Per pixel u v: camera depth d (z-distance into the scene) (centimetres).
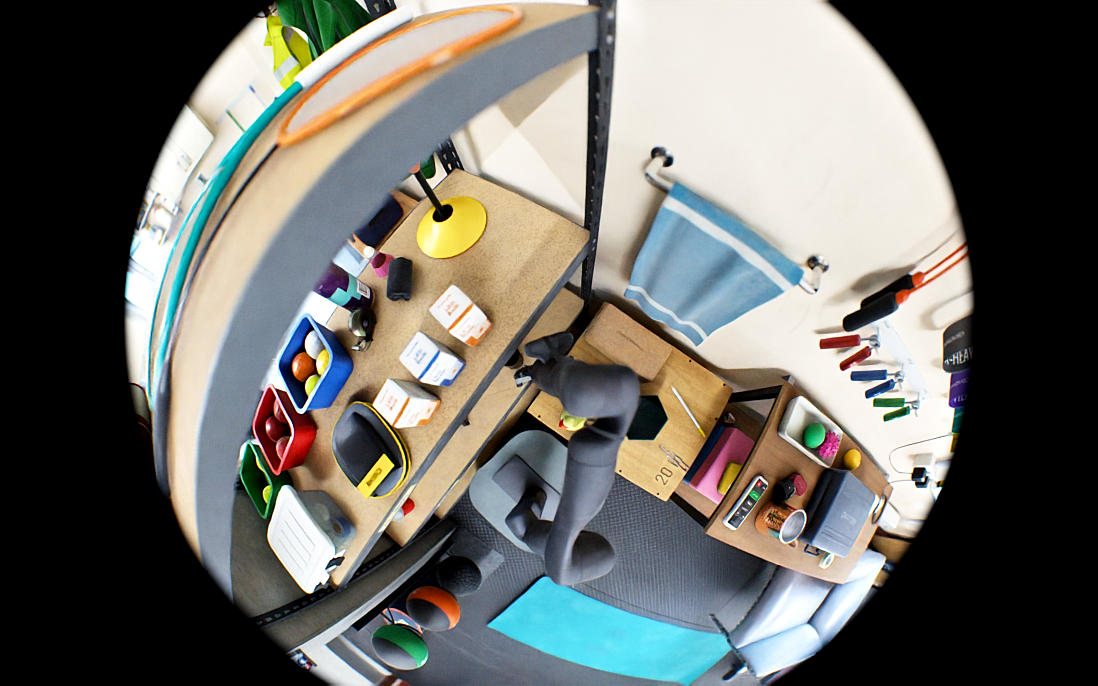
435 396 51.4
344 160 10.7
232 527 25.2
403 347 55.6
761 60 14.5
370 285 60.8
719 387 77.9
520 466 103.7
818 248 28.2
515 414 126.9
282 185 10.8
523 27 14.0
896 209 12.9
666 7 15.1
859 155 13.6
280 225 9.5
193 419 6.9
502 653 91.1
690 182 37.5
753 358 65.0
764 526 40.0
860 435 45.3
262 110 99.9
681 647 81.2
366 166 12.2
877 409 34.3
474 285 58.2
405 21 20.6
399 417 39.8
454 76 12.5
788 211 28.3
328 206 11.5
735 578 96.9
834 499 34.0
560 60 17.9
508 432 124.9
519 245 60.1
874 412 35.7
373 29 18.1
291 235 10.3
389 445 45.9
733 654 66.9
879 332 25.4
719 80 20.4
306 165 10.9
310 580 27.9
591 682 76.0
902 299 15.4
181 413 7.1
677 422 76.3
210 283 9.8
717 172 32.5
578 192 58.2
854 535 27.5
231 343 8.8
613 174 47.0
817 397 53.4
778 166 24.4
